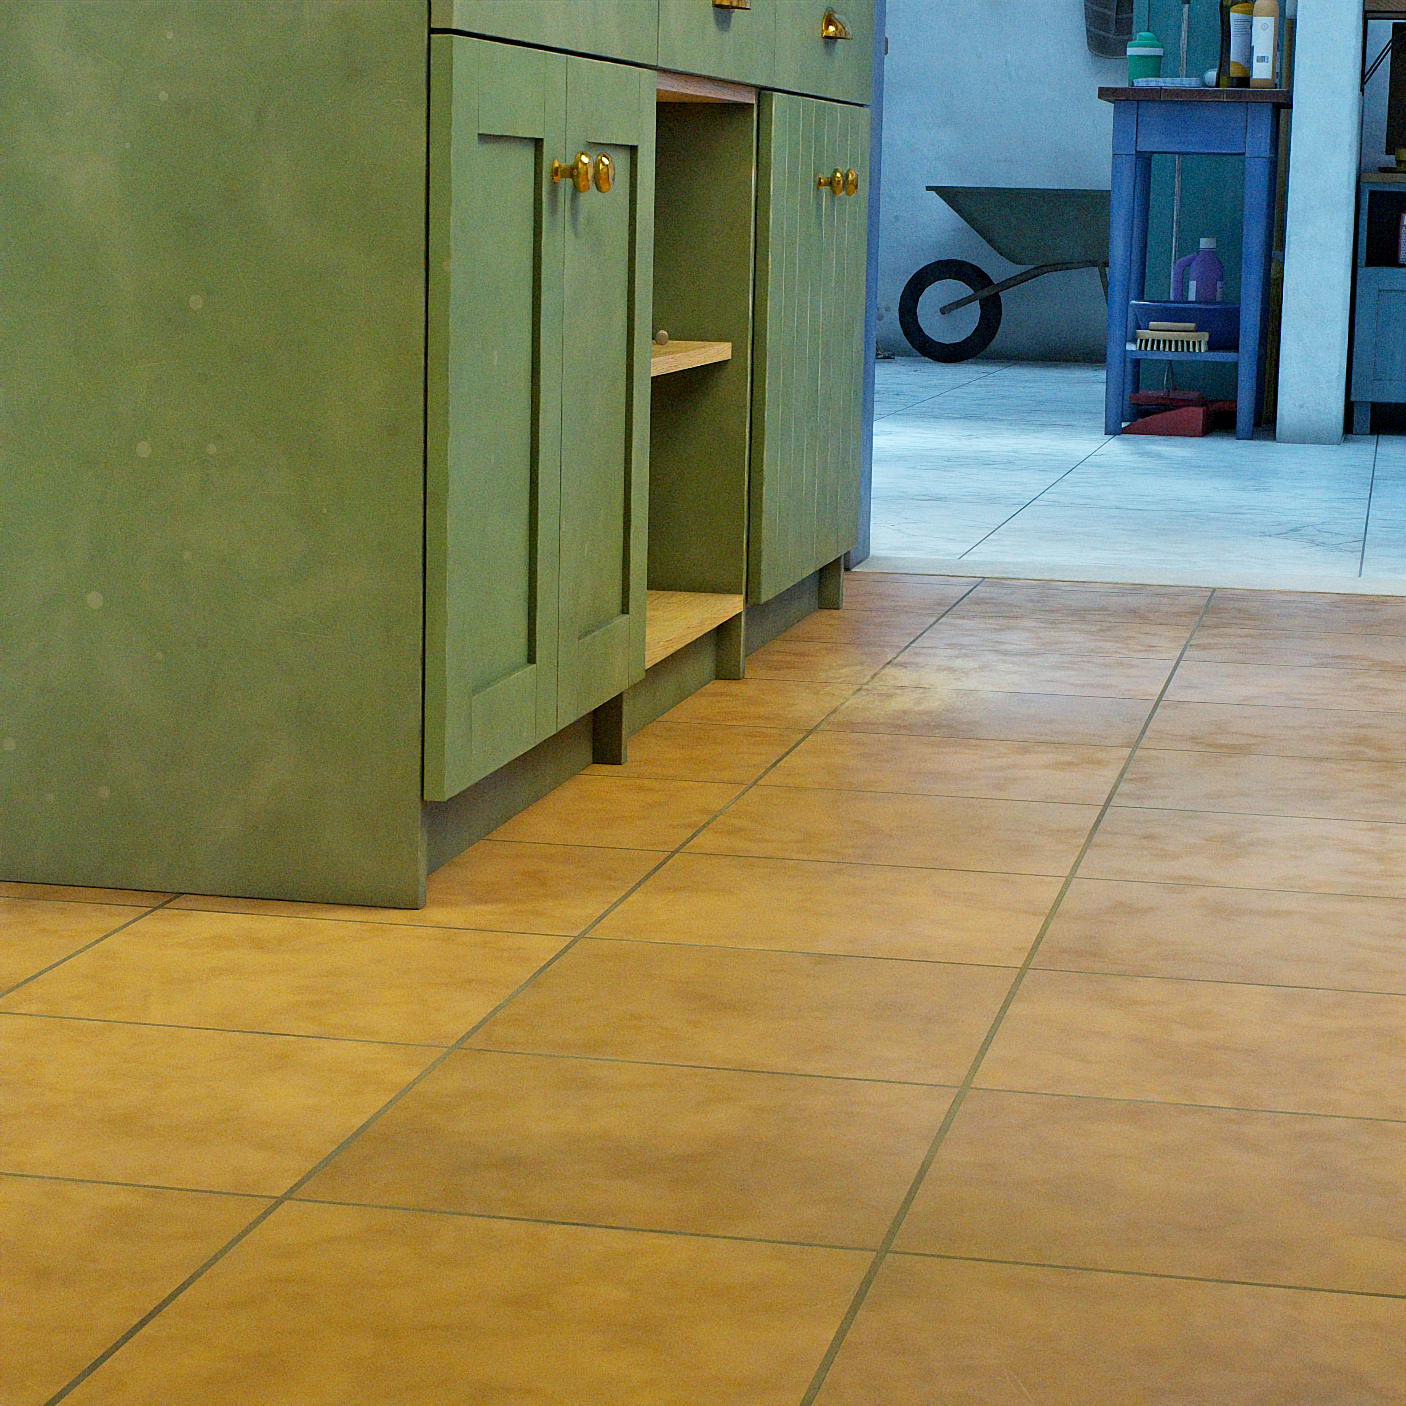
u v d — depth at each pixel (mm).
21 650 2539
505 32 2535
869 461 4917
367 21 2407
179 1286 1643
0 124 2478
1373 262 8144
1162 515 5758
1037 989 2297
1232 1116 1989
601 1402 1498
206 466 2485
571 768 3075
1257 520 5706
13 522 2524
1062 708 3561
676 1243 1727
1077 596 4563
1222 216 8421
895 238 11107
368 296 2438
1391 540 5417
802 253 3836
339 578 2476
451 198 2417
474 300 2491
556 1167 1856
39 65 2465
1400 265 8056
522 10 2580
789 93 3806
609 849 2749
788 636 4088
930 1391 1521
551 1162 1865
